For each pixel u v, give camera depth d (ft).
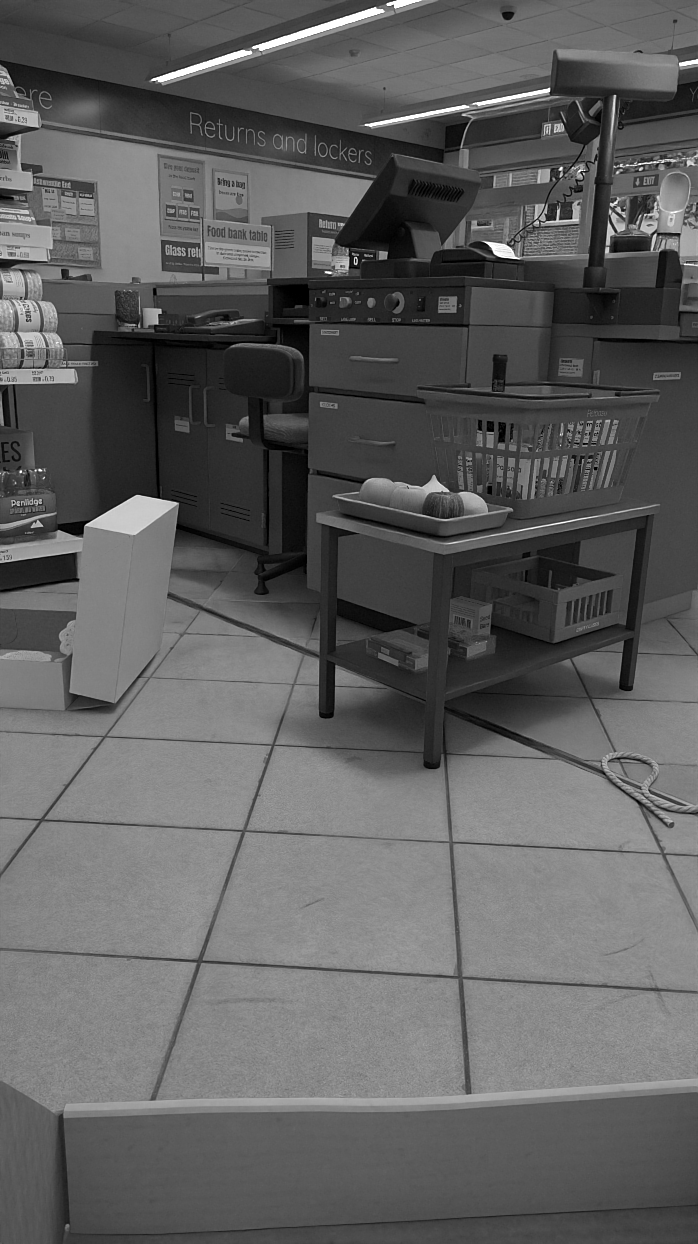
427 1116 2.699
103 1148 2.676
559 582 7.963
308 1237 2.791
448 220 8.039
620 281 7.055
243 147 32.725
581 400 5.950
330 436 8.155
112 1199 2.734
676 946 4.190
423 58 29.311
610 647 8.154
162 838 4.958
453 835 5.063
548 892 4.569
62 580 9.799
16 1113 2.270
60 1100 3.278
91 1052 3.497
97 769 5.700
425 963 4.036
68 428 11.256
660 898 4.543
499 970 4.003
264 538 10.763
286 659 7.660
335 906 4.415
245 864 4.740
